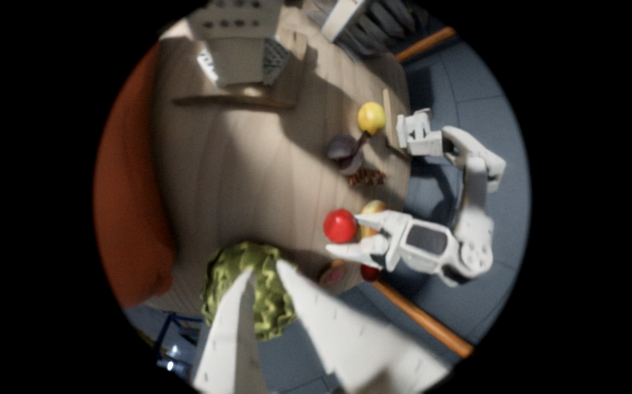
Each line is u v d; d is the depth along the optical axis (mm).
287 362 128
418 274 233
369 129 146
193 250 100
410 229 77
